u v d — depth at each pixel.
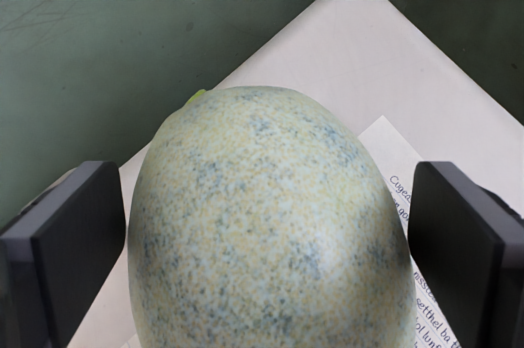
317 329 0.081
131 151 0.522
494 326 0.070
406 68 0.221
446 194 0.084
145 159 0.108
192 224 0.088
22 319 0.069
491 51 0.690
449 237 0.083
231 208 0.086
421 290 0.189
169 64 0.456
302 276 0.082
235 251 0.084
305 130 0.097
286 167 0.088
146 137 0.522
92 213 0.091
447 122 0.210
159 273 0.091
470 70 0.753
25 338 0.070
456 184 0.086
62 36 0.346
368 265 0.088
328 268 0.083
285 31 0.239
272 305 0.081
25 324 0.069
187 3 0.412
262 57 0.235
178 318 0.087
